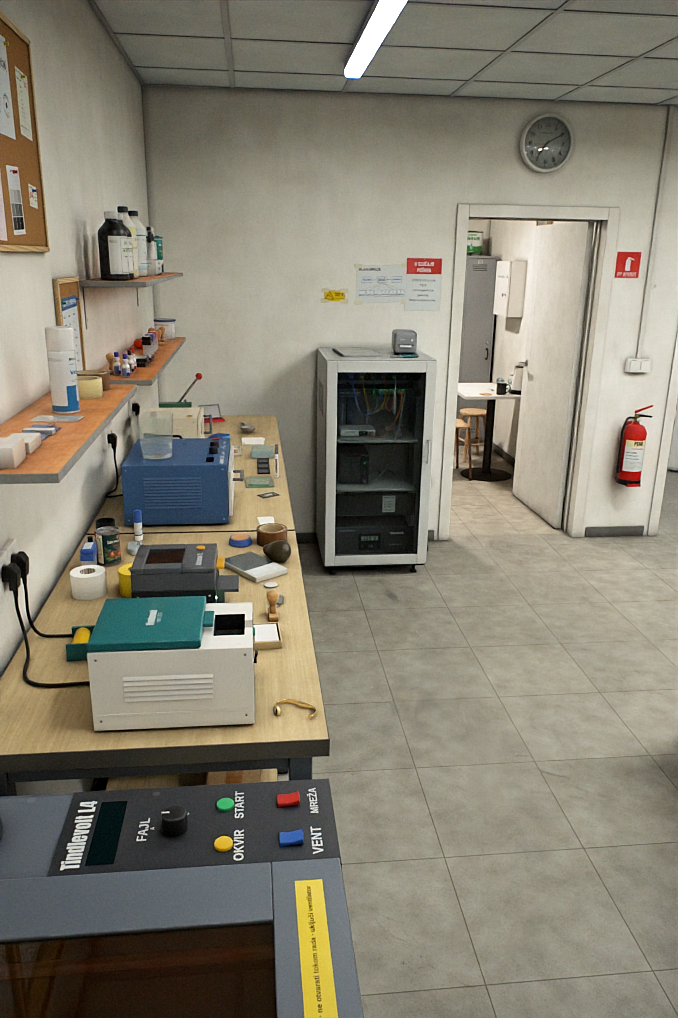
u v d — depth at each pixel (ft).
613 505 17.156
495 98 14.277
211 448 8.869
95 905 2.695
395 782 9.095
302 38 10.636
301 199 14.522
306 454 16.056
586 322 16.281
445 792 8.939
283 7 9.326
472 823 8.454
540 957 6.842
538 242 18.189
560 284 17.075
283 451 15.984
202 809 3.229
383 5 8.546
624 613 13.572
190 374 15.303
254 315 15.083
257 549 7.962
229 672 4.825
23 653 5.820
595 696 10.965
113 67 10.843
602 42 10.587
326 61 11.863
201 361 15.248
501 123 14.481
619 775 9.286
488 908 7.350
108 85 10.425
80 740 4.792
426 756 9.580
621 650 12.277
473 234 24.197
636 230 15.353
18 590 6.066
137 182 12.979
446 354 15.718
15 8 6.271
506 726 10.224
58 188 7.579
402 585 14.581
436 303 15.371
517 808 8.697
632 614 13.539
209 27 10.195
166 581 6.186
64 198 7.818
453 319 15.476
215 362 15.282
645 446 16.801
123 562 7.568
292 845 3.039
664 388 16.436
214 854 2.987
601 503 17.110
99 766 4.734
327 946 2.548
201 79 13.218
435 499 16.666
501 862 7.914
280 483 10.291
